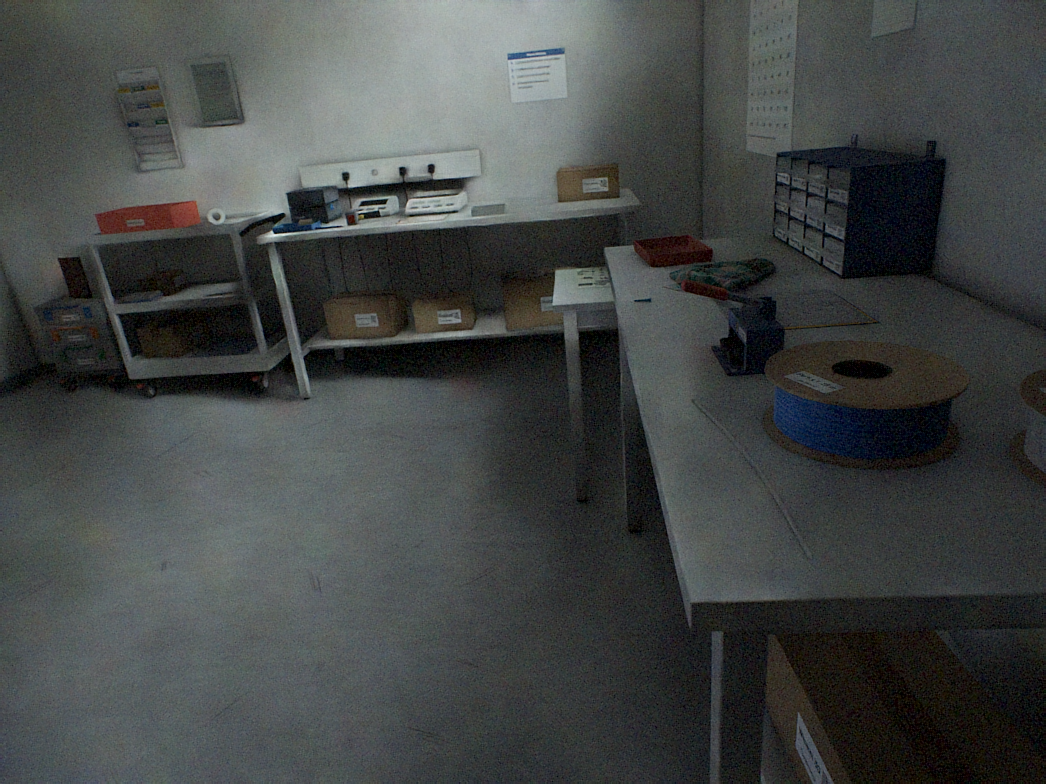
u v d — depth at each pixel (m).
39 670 1.848
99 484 2.870
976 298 1.206
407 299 4.094
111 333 3.923
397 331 3.651
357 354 4.217
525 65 3.569
